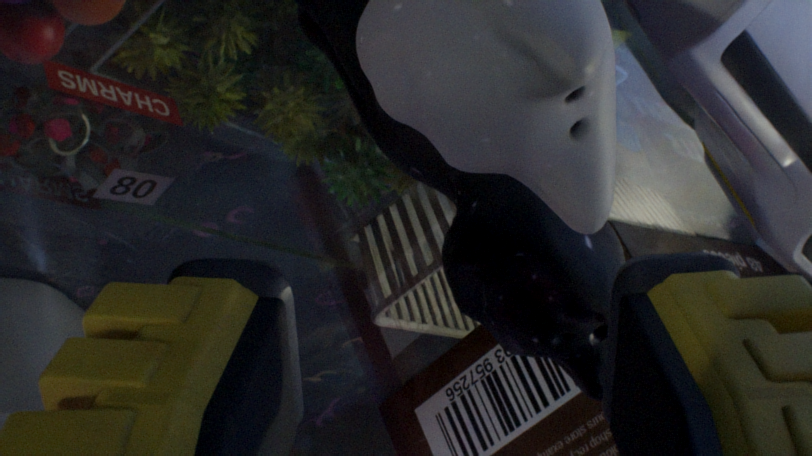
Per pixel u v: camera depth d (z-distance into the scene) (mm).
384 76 138
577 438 413
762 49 237
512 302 190
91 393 98
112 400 95
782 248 335
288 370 116
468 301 199
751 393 93
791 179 307
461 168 143
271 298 113
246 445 100
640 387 106
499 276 190
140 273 2150
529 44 119
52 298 308
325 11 232
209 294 111
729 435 90
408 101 137
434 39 129
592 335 199
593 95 135
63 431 90
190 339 104
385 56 136
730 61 236
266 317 110
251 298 112
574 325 192
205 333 105
